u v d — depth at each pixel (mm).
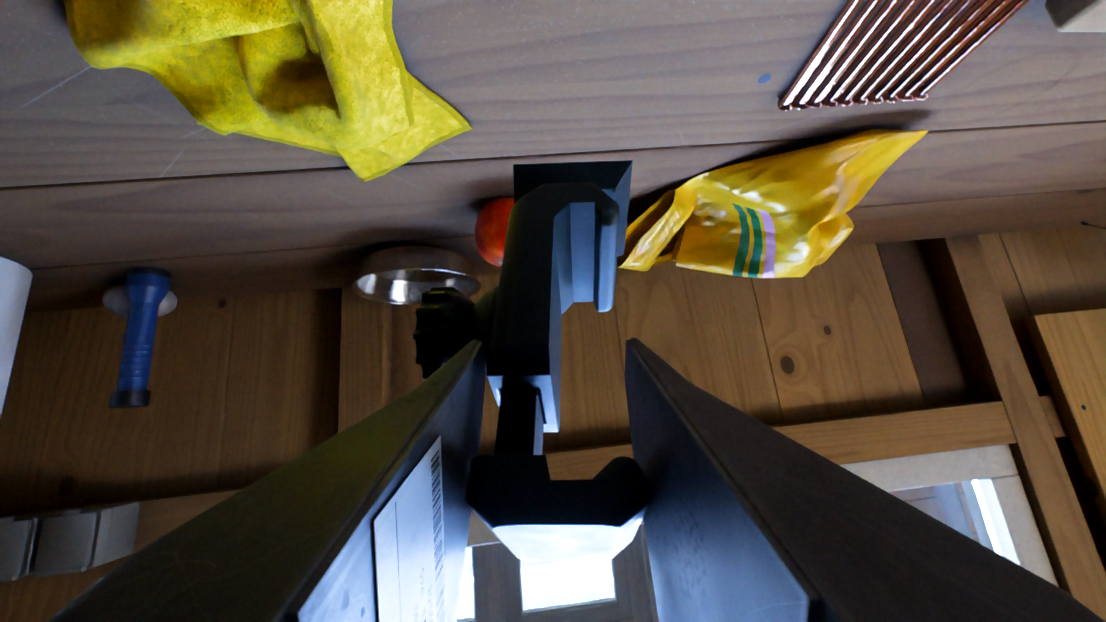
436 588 65
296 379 609
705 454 54
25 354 598
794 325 669
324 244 455
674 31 234
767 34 242
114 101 240
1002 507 587
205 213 368
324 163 317
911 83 292
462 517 80
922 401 649
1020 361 631
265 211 375
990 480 599
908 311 685
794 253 388
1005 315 649
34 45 203
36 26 194
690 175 392
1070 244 735
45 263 430
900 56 262
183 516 522
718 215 445
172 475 568
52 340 605
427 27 215
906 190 477
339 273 546
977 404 612
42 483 559
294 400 602
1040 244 731
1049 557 573
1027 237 733
